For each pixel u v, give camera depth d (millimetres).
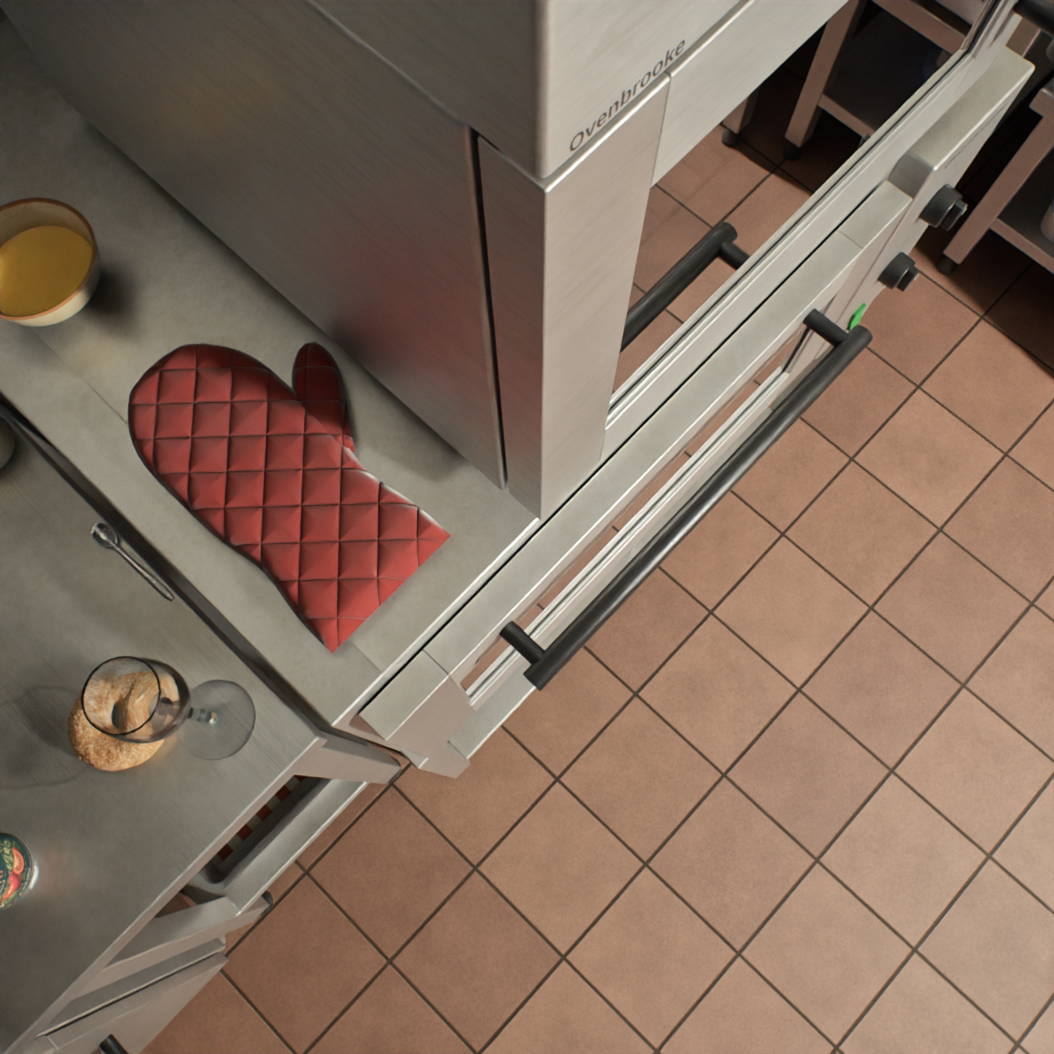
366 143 434
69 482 929
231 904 1428
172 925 1195
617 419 717
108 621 890
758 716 1686
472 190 394
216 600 790
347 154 462
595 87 323
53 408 841
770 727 1681
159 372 820
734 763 1667
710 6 346
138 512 813
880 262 1059
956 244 1825
